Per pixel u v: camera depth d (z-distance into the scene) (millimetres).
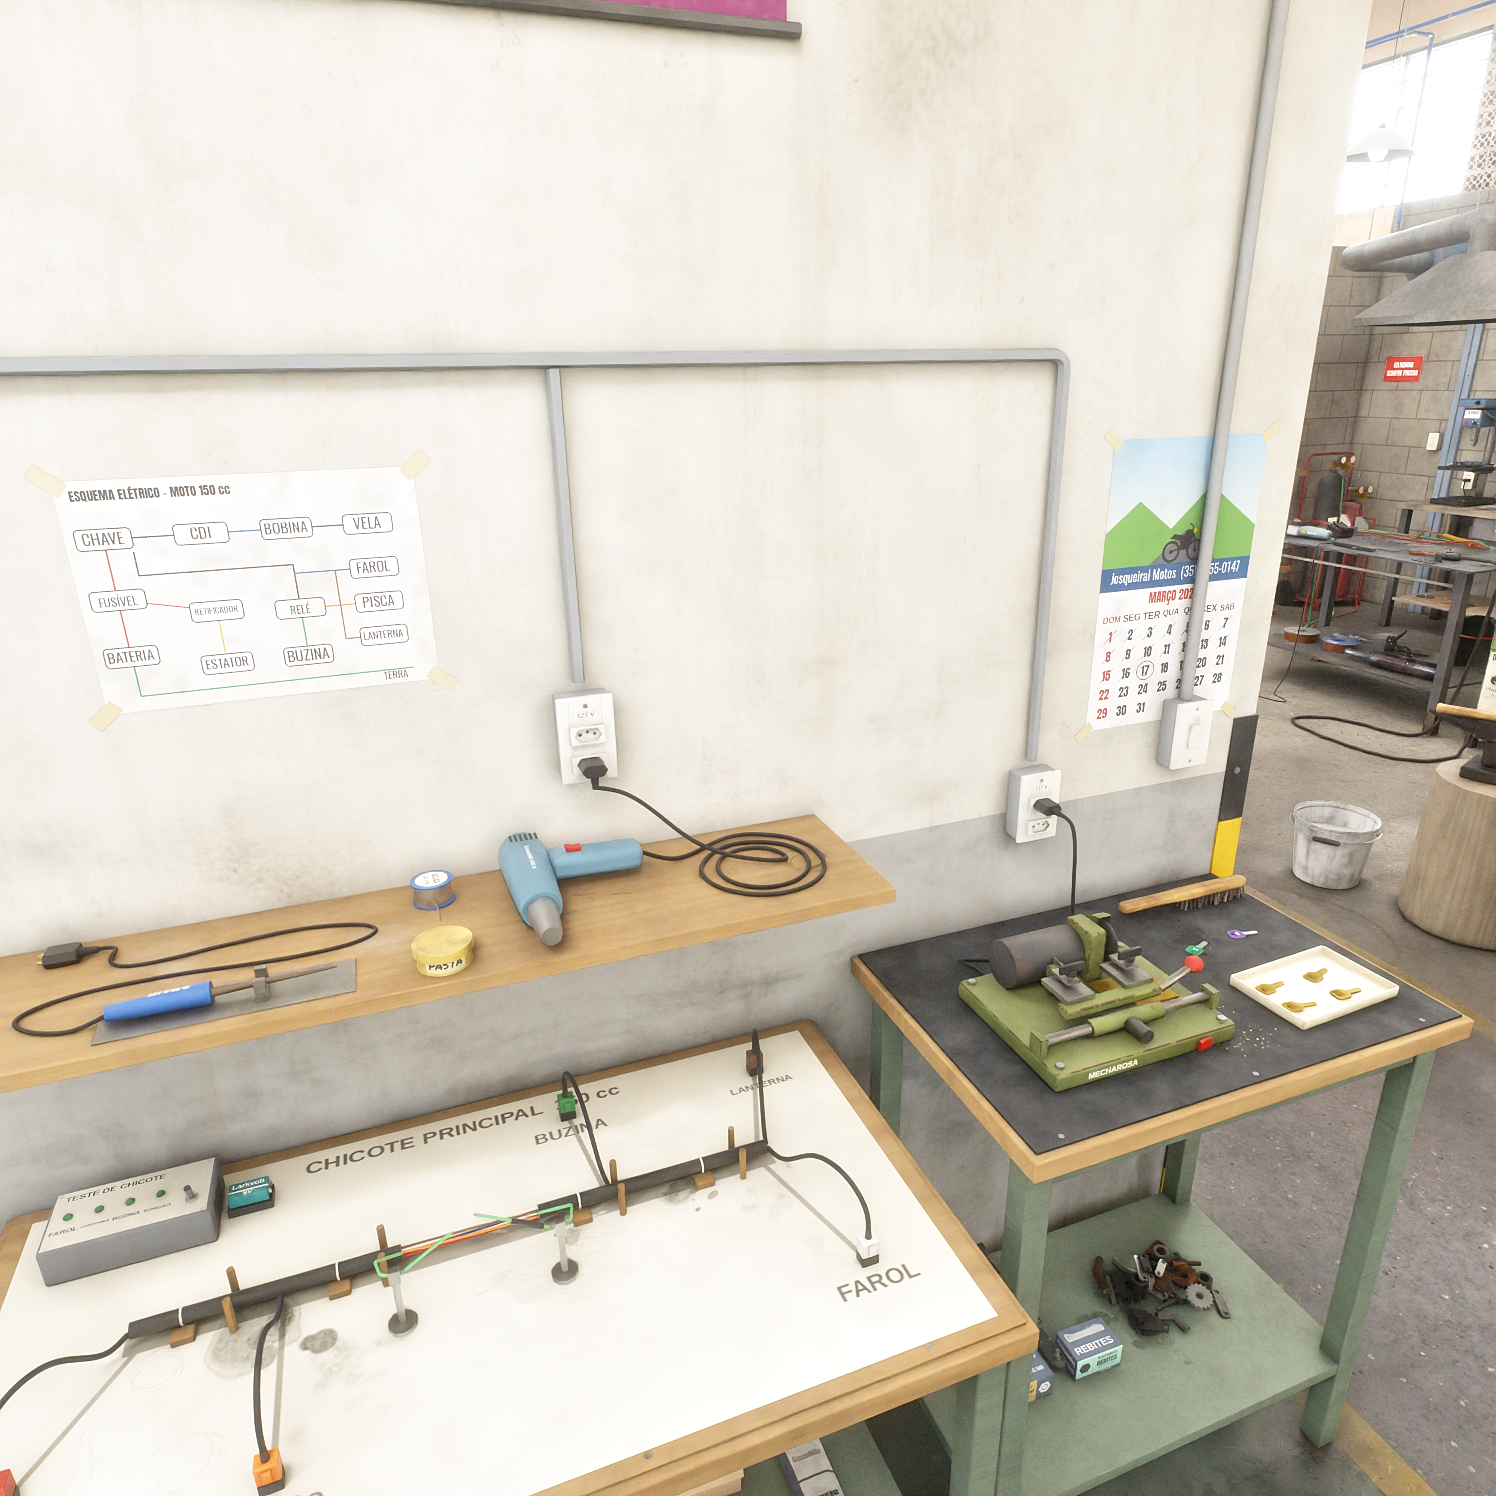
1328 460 7977
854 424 1343
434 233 1098
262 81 1002
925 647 1496
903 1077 1763
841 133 1218
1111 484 1522
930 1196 1275
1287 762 4825
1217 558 1643
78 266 997
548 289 1156
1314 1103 2590
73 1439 998
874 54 1203
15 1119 1238
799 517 1357
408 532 1185
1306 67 1416
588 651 1311
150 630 1121
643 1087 1480
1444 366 7252
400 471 1161
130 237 1004
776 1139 1375
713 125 1164
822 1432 1020
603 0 1079
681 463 1276
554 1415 1013
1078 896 1776
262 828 1233
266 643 1168
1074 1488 1517
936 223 1296
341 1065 1372
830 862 1361
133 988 1104
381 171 1062
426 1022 1397
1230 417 1534
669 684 1367
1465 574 4859
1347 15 1413
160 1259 1203
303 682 1196
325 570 1166
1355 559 8120
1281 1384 1665
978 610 1508
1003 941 1467
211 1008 1062
